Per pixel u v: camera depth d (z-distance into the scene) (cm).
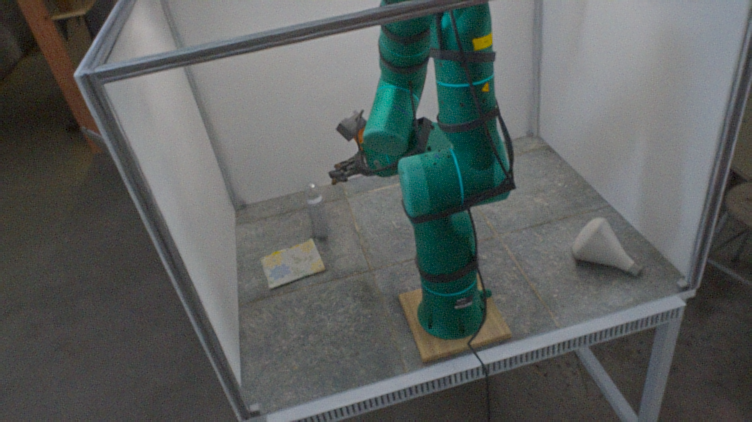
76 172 395.3
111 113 76.2
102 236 326.1
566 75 163.2
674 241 132.2
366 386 119.4
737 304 225.9
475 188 104.3
